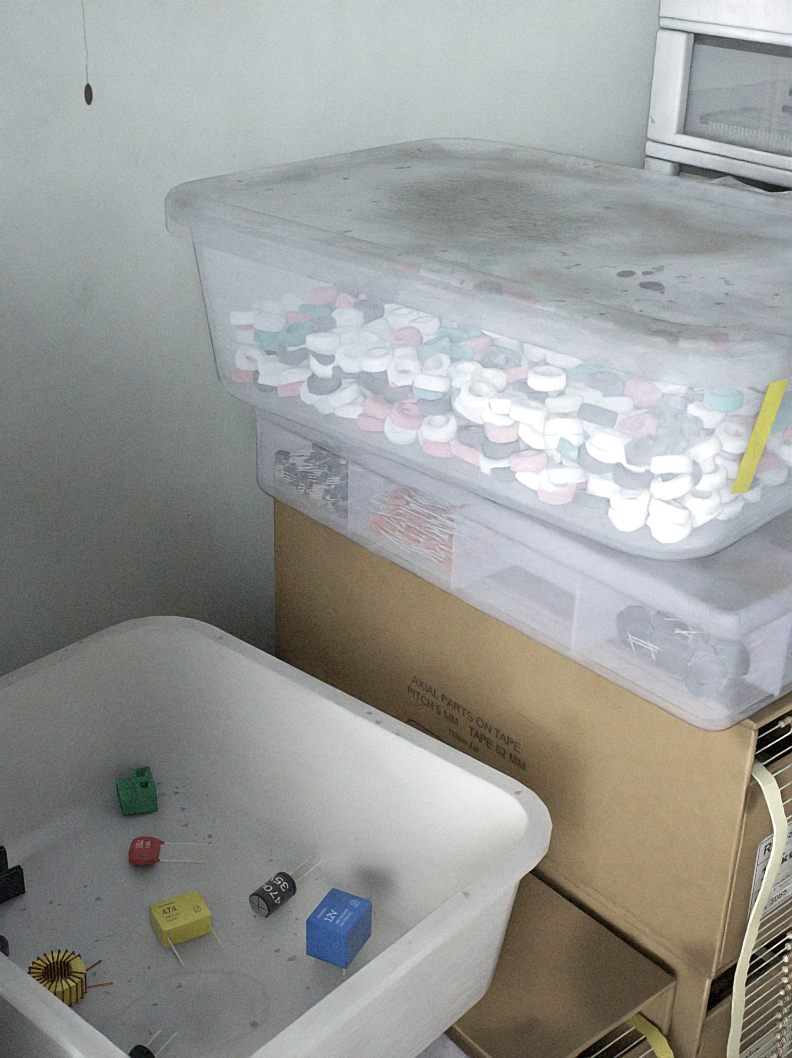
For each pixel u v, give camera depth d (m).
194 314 0.598
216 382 0.619
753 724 0.432
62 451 0.580
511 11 0.654
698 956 0.479
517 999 0.474
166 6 0.539
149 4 0.534
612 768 0.487
